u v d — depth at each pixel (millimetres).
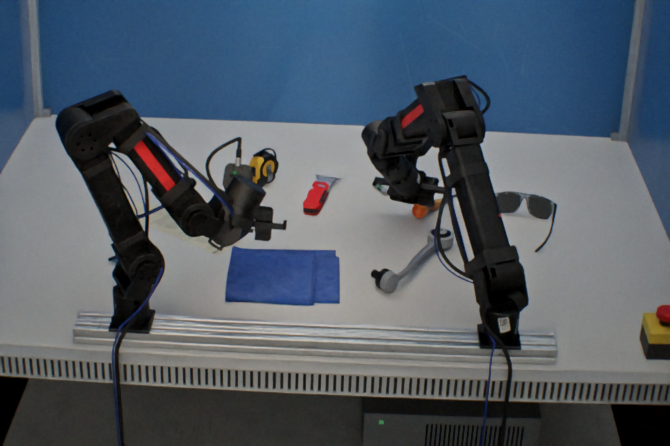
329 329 2137
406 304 2277
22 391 3330
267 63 2929
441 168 2249
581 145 2937
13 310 2210
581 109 2954
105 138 1923
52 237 2456
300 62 2925
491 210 2103
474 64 2913
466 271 2114
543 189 2718
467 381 2082
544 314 2258
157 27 2896
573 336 2195
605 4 2835
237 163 2185
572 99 2944
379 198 2653
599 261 2439
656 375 2095
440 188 2485
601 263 2433
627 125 2947
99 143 1922
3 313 2200
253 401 2941
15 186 2651
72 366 2097
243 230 2119
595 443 2826
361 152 2857
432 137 2161
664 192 2582
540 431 2865
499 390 2093
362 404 2945
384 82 2941
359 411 2920
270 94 2964
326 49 2909
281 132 2943
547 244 2495
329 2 2858
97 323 2127
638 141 2843
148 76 2952
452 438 2749
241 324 2142
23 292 2266
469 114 2151
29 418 2841
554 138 2967
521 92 2940
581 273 2395
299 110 2980
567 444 2822
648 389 2081
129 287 2061
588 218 2602
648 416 3316
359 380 2088
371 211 2599
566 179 2767
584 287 2348
